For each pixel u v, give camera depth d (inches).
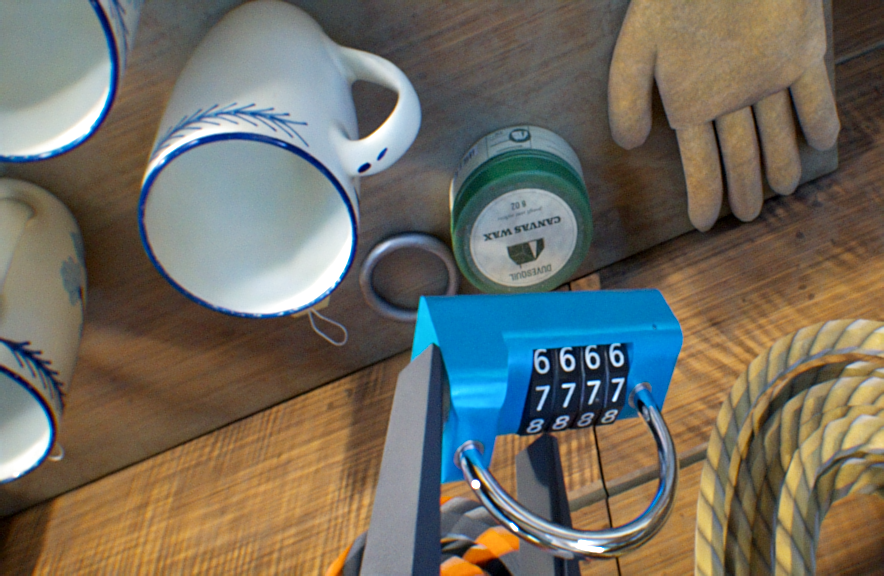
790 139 19.69
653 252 22.10
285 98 13.20
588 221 18.91
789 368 11.85
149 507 21.80
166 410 21.66
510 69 17.75
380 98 17.48
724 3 16.79
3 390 16.77
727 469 11.13
